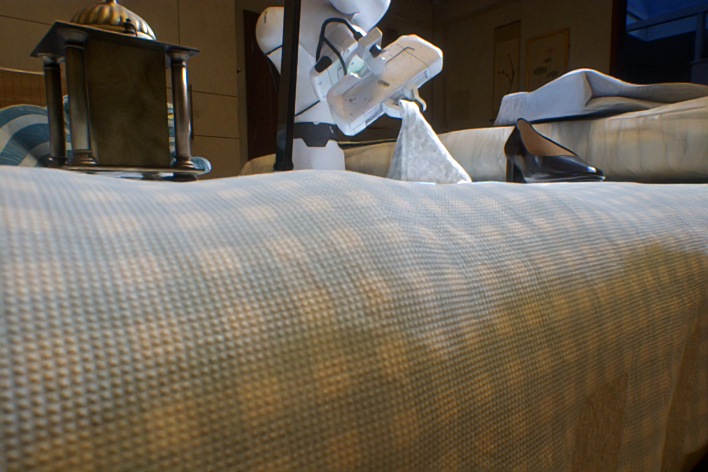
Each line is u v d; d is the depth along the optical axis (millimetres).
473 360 128
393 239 126
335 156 1086
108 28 352
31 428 69
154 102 377
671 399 227
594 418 175
